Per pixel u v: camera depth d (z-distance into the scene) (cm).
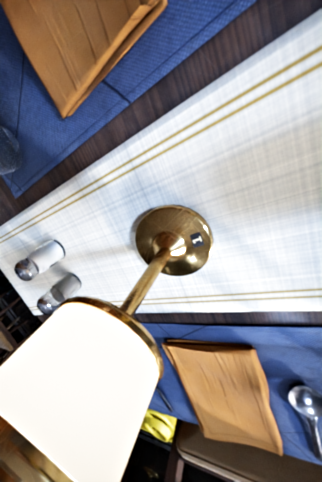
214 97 17.2
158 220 24.1
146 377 10.9
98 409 8.6
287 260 21.0
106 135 23.3
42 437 7.4
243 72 15.7
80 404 8.4
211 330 30.2
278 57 14.6
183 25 15.9
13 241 44.4
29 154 29.8
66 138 25.7
